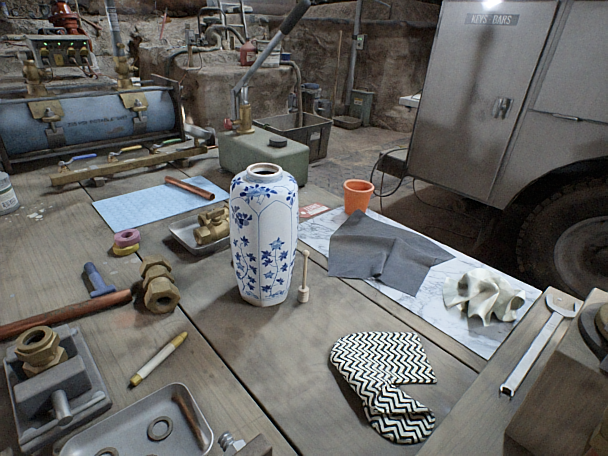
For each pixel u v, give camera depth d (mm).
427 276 726
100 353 537
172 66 3442
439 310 641
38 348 432
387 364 531
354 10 5038
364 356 535
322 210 963
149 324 590
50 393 433
